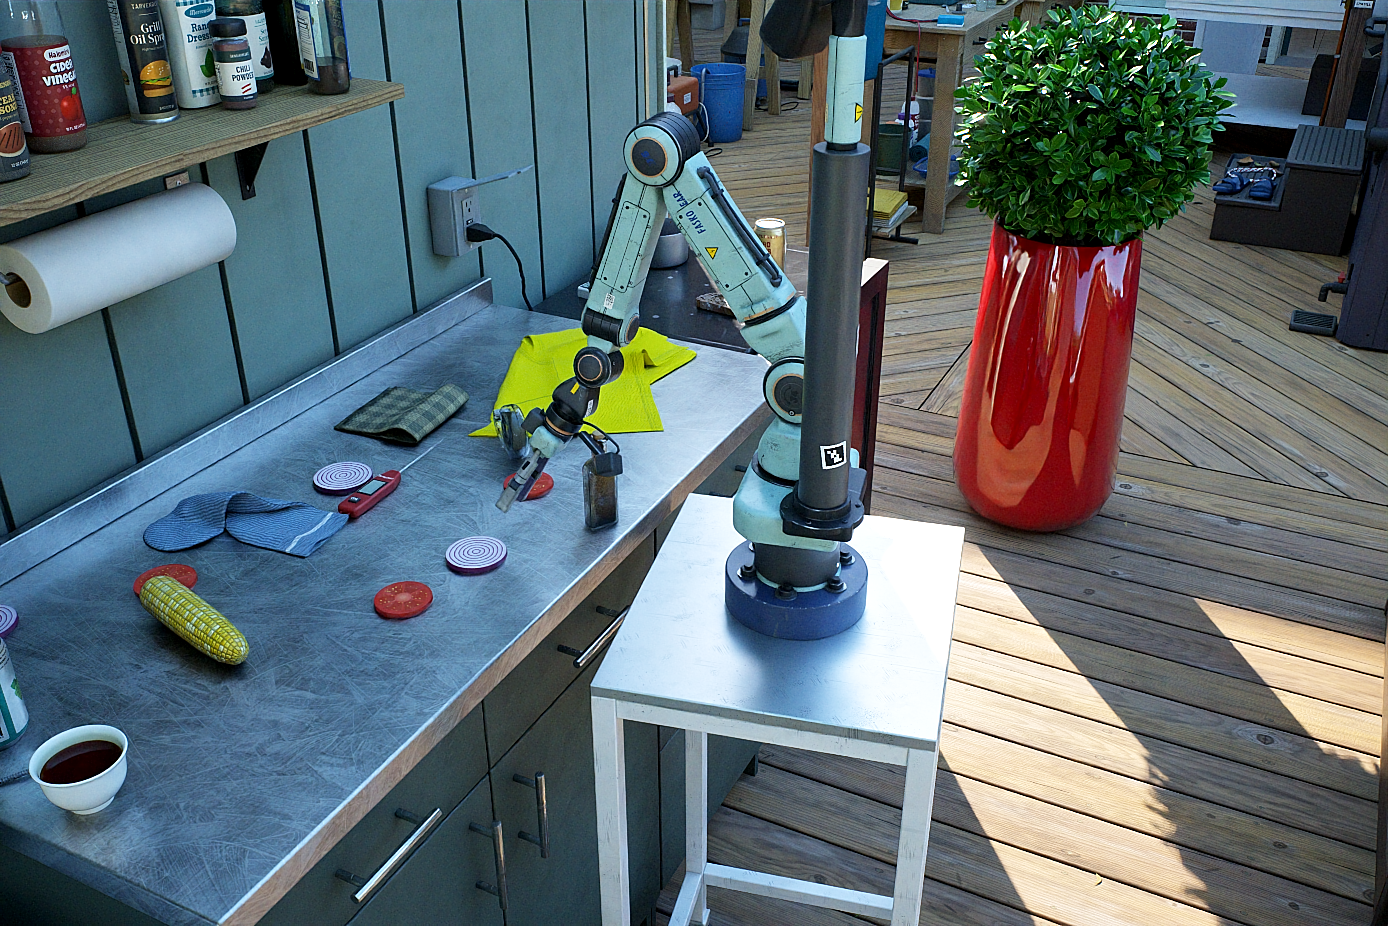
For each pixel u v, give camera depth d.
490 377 2.073
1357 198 6.010
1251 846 2.395
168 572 1.557
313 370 1.976
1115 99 2.739
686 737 1.939
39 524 1.575
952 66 5.208
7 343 1.507
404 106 2.055
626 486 1.757
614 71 2.618
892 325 4.640
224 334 1.812
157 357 1.713
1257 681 2.828
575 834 1.793
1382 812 2.380
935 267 5.180
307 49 1.652
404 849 1.317
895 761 1.341
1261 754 2.618
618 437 1.886
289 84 1.732
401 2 1.995
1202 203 5.935
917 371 4.284
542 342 2.190
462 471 1.795
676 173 1.320
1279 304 4.819
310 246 1.930
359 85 1.727
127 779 1.248
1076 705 2.755
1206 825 2.443
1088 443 3.187
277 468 1.803
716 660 1.433
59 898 1.232
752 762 2.544
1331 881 2.319
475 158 2.256
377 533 1.650
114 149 1.436
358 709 1.341
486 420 1.936
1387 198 4.199
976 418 3.278
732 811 2.475
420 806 1.408
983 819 2.456
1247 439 3.850
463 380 2.063
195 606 1.423
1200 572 3.211
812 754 2.619
